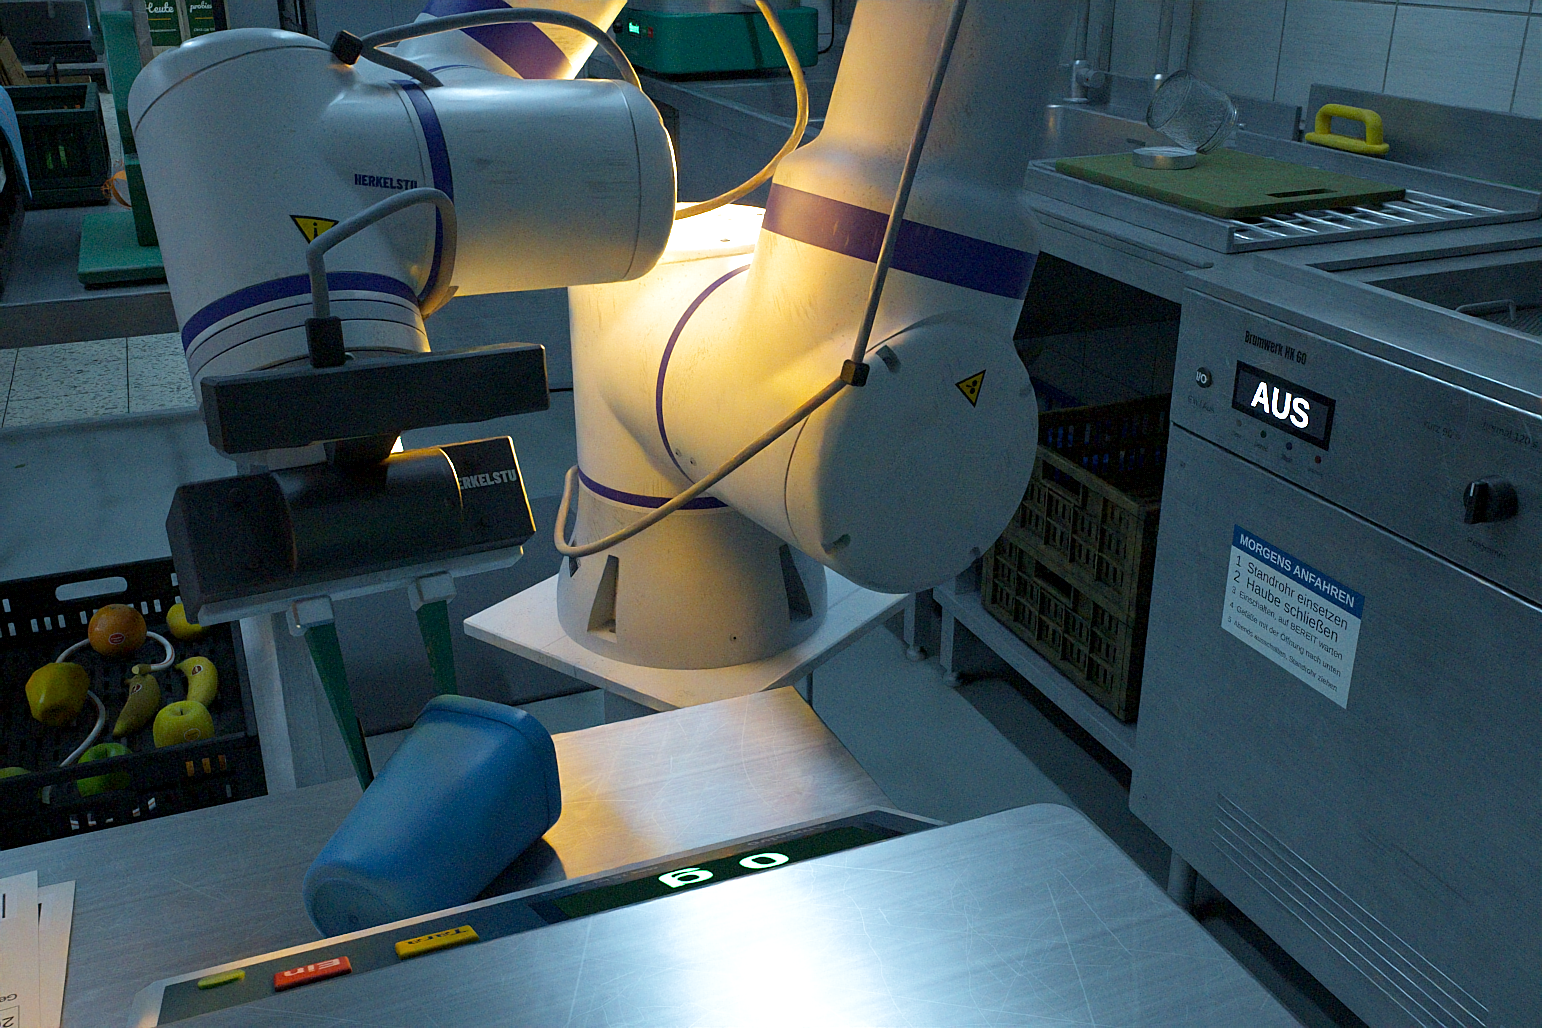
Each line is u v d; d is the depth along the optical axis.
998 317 0.798
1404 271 1.717
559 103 0.686
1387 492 1.423
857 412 0.758
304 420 0.530
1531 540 1.277
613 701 1.104
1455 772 1.403
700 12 3.306
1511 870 1.358
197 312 0.605
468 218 0.656
